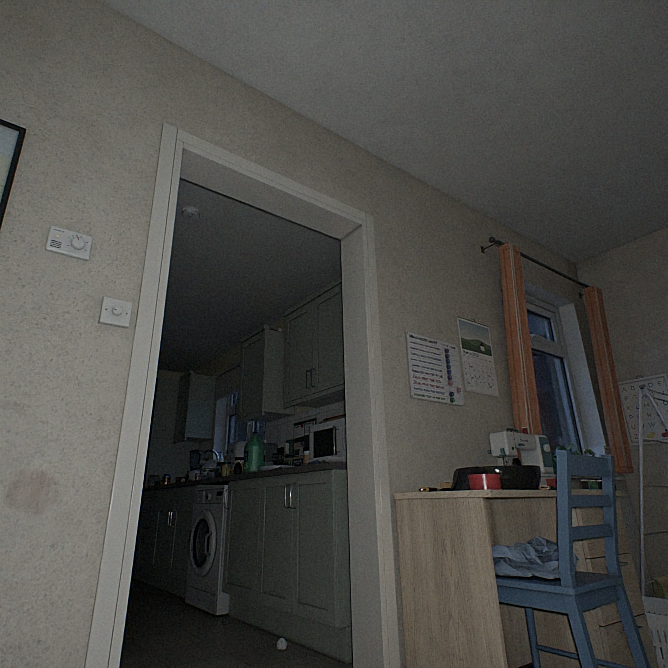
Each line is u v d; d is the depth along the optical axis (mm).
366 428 2015
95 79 1697
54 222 1464
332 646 2288
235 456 3913
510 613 2081
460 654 1569
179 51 1973
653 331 3316
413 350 2310
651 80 2200
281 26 1907
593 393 3384
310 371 3297
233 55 2024
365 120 2375
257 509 3006
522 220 3256
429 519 1776
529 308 3455
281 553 2702
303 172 2216
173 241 3145
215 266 3484
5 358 1282
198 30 1918
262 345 3995
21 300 1346
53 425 1303
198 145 1869
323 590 2339
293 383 3469
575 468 1580
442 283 2644
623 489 3215
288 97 2234
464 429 2380
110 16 1816
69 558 1239
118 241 1569
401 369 2227
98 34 1760
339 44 1985
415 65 2086
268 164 2093
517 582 1567
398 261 2459
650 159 2706
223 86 2066
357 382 2127
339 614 2237
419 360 2315
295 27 1912
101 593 1245
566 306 3675
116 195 1613
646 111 2372
